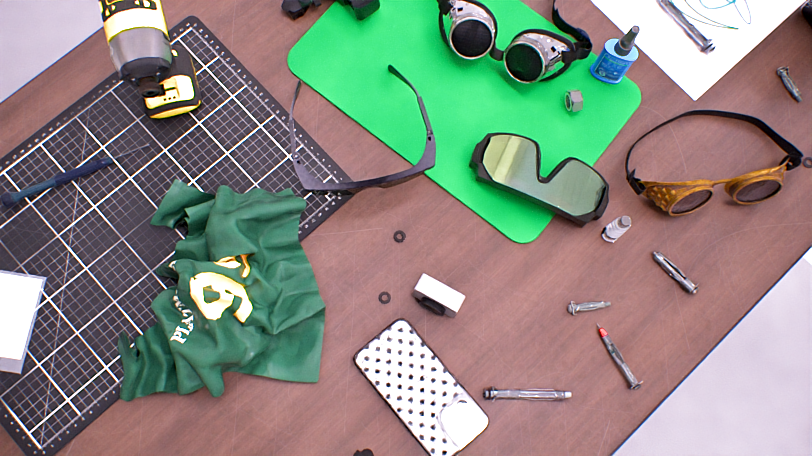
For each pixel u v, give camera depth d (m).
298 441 0.847
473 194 0.921
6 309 0.866
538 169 0.891
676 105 0.964
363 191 0.920
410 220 0.914
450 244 0.909
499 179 0.895
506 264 0.905
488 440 0.856
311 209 0.909
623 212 0.927
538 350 0.882
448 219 0.916
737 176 0.893
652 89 0.968
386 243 0.906
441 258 0.904
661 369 0.883
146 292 0.878
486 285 0.898
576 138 0.944
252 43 0.962
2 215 0.893
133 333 0.866
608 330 0.891
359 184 0.867
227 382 0.860
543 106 0.952
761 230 0.928
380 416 0.857
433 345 0.879
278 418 0.852
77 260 0.884
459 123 0.942
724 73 0.977
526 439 0.858
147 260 0.887
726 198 0.936
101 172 0.910
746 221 0.930
